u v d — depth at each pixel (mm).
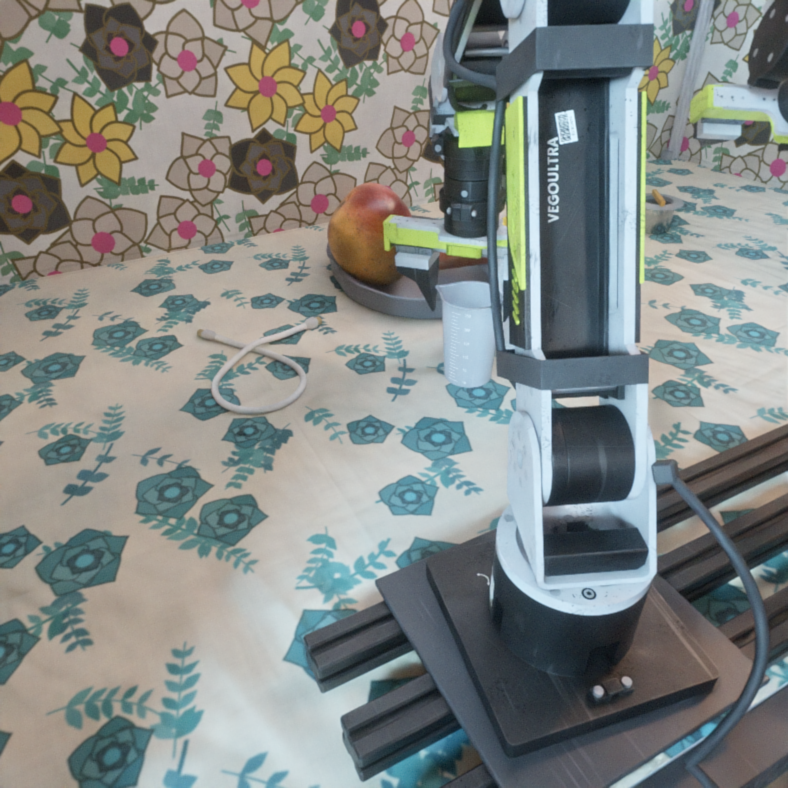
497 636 415
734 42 1308
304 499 594
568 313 384
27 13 845
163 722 425
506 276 655
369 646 435
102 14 882
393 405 714
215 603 502
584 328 386
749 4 1261
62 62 889
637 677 390
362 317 885
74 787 393
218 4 939
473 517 572
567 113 365
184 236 1085
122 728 422
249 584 516
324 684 433
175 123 992
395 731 387
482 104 628
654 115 1426
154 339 845
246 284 979
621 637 379
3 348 833
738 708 331
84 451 658
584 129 368
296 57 1025
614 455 351
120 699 439
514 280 368
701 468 574
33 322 890
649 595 439
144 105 961
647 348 803
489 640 413
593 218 376
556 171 370
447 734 411
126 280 999
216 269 1027
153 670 456
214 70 980
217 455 649
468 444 656
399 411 704
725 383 737
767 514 527
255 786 391
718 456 587
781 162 1290
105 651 469
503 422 685
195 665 458
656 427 673
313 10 1001
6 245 970
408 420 691
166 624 487
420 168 1225
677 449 643
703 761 401
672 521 551
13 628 486
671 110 1441
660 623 421
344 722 392
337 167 1148
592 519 398
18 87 880
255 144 1063
